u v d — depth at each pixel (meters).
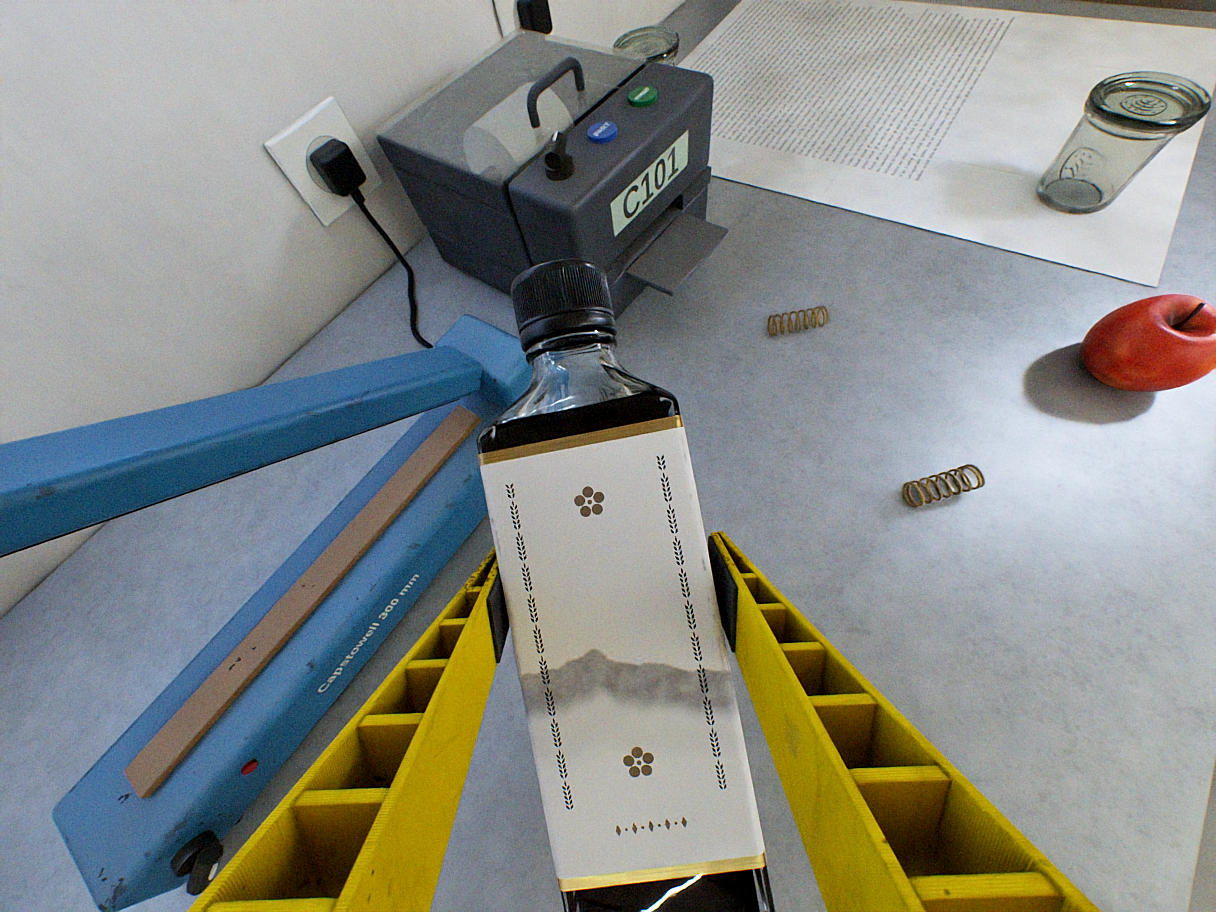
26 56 0.304
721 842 0.121
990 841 0.060
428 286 0.545
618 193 0.370
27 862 0.327
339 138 0.462
